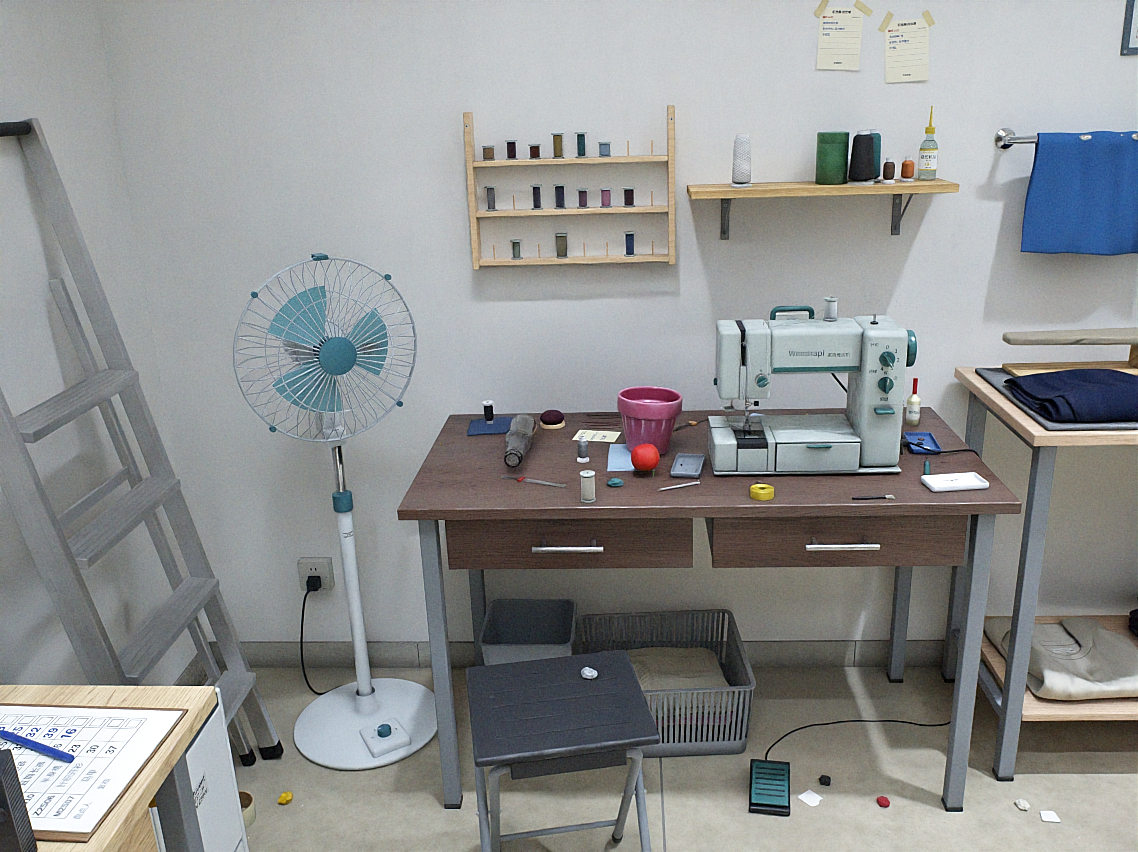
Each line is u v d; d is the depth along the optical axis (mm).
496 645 2337
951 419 2447
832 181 2175
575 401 2483
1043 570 2564
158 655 1932
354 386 2501
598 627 2685
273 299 2439
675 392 2178
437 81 2255
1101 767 2246
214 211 2376
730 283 2368
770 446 1994
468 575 2655
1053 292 2335
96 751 1132
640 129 2266
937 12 2154
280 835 2130
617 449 2192
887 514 1872
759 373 1978
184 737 1177
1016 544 2545
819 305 2374
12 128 1865
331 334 2099
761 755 2334
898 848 2032
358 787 2273
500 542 1977
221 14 2232
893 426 1977
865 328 1954
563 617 2549
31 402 1975
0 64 1887
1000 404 2096
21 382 1943
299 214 2368
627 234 2310
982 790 2189
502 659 2355
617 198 2318
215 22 2238
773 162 2274
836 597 2620
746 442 1998
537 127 2276
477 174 2317
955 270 2330
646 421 2106
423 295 2416
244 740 2338
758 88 2224
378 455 2557
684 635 2680
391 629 2721
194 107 2301
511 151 2261
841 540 1938
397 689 2593
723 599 2639
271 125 2305
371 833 2128
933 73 2194
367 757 2343
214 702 1263
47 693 1260
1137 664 2224
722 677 2460
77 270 2011
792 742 2376
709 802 2186
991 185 2264
